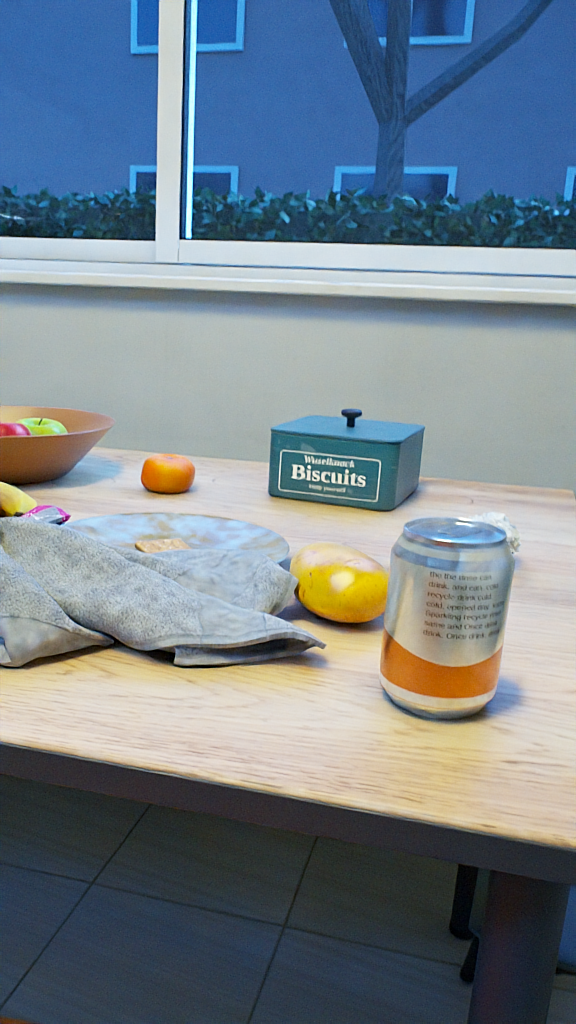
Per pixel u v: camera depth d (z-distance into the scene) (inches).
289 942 47.44
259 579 23.80
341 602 22.44
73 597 21.15
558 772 16.40
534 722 18.38
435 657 17.65
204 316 53.20
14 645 19.68
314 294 49.91
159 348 54.51
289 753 16.67
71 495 37.32
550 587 27.56
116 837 55.98
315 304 51.22
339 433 37.08
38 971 44.65
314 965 45.87
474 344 49.44
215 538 30.28
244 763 16.24
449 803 15.21
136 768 16.11
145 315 54.18
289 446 37.55
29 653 19.74
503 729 18.01
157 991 43.69
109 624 20.75
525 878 16.42
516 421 49.95
